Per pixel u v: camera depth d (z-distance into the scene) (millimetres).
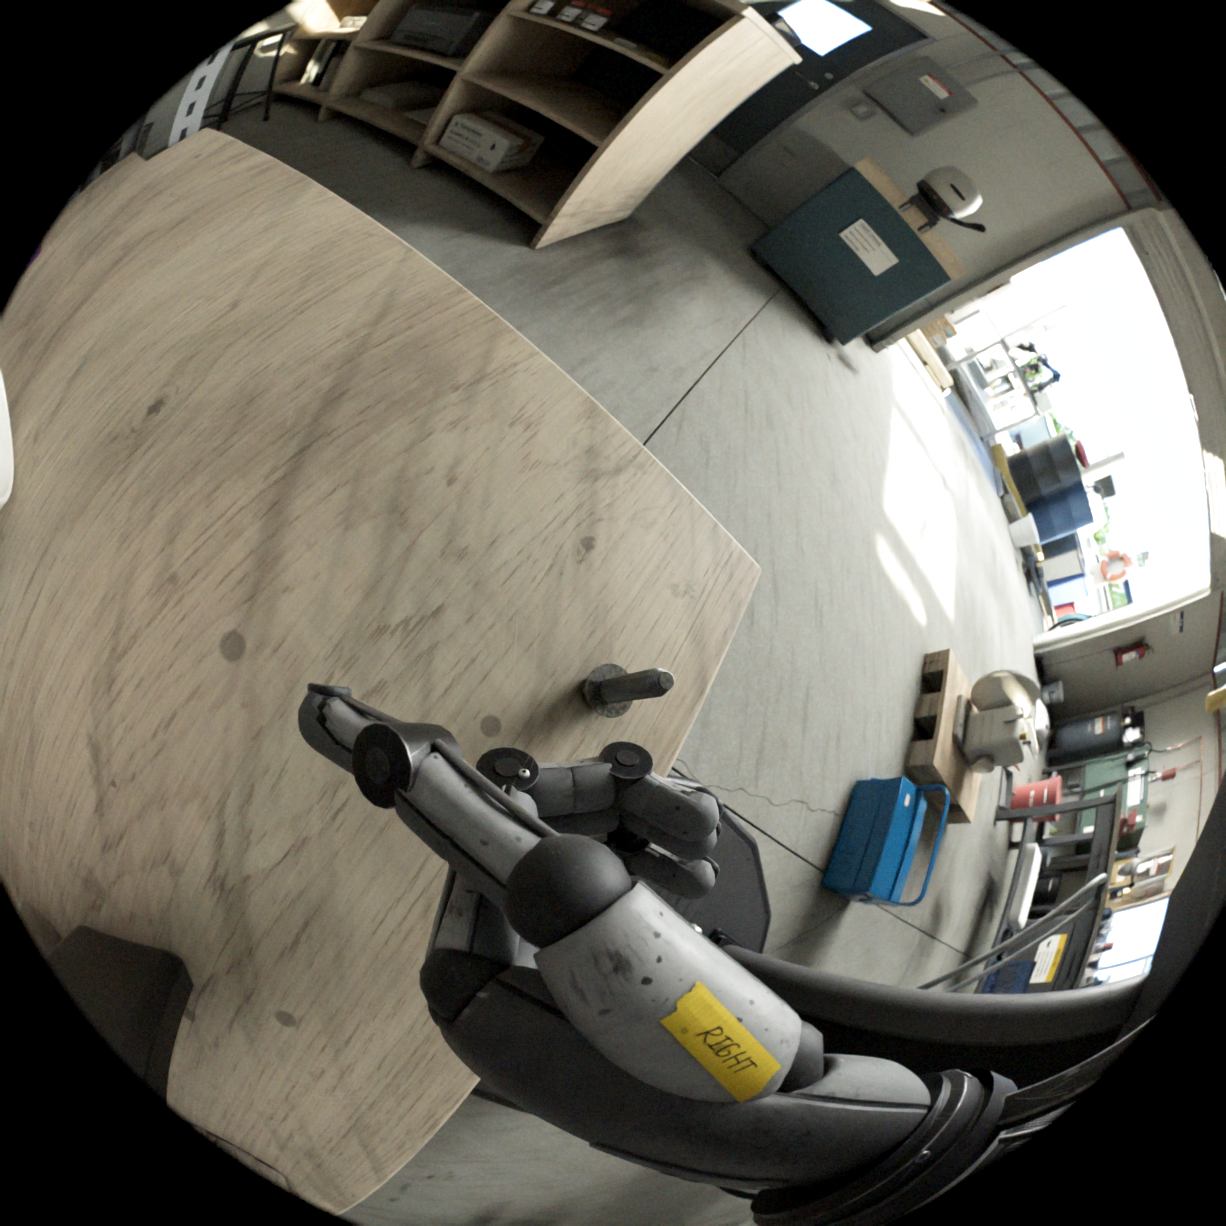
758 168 1880
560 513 209
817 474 1519
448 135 872
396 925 131
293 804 126
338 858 129
